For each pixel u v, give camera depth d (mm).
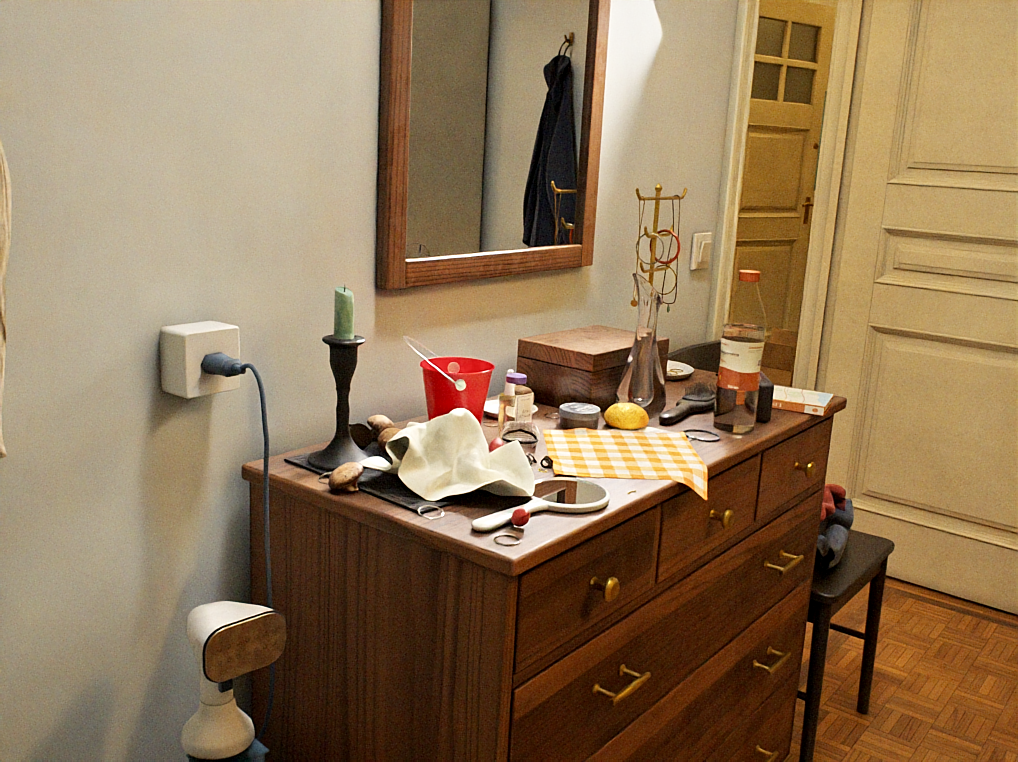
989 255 3005
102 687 1326
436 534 1208
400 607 1286
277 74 1373
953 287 3078
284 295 1453
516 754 1251
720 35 2361
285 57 1379
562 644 1300
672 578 1533
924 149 3073
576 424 1660
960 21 2957
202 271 1334
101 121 1184
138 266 1257
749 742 1946
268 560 1313
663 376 1927
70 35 1136
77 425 1230
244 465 1415
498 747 1221
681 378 2062
